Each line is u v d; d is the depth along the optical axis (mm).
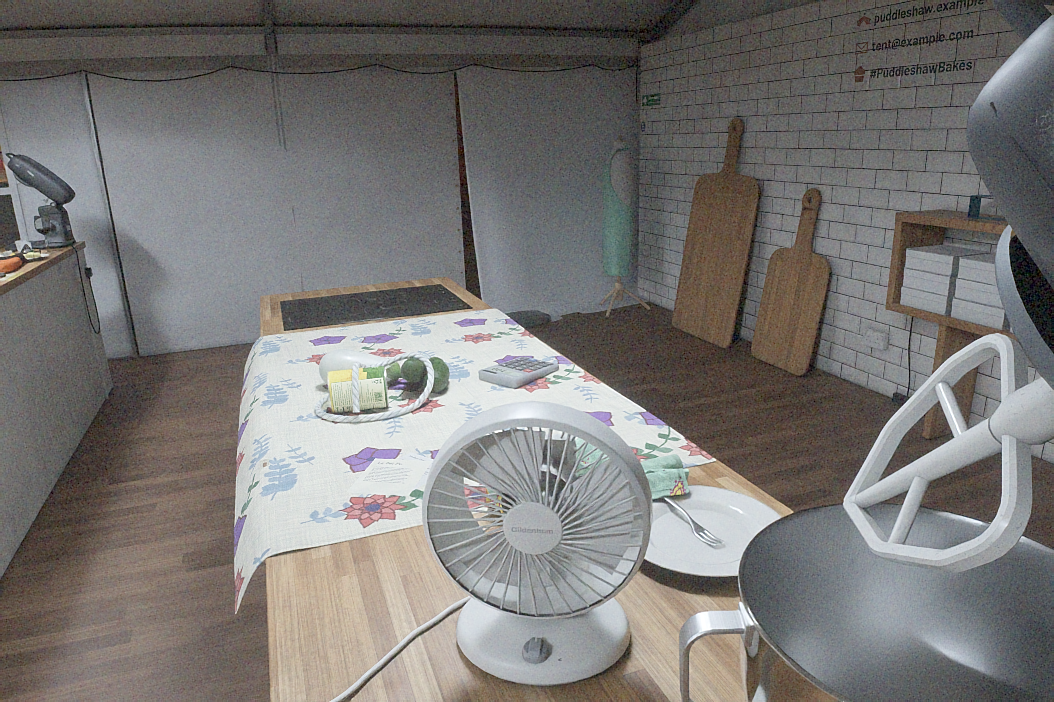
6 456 2508
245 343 5106
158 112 4488
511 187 5428
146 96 4435
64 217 3733
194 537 2550
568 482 561
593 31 5393
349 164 5006
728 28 4462
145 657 1932
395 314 1921
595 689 595
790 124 4068
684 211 5253
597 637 622
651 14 5287
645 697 584
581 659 600
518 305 5518
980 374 3134
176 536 2558
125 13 4170
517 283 5512
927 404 386
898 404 3562
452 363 1491
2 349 2611
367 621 692
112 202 4528
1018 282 284
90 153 4459
